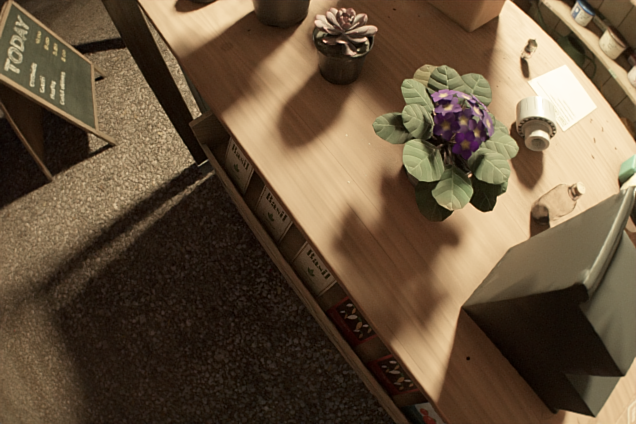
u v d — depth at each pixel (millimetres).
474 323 389
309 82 493
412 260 415
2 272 1314
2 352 1183
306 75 497
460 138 317
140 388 1180
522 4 1506
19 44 946
